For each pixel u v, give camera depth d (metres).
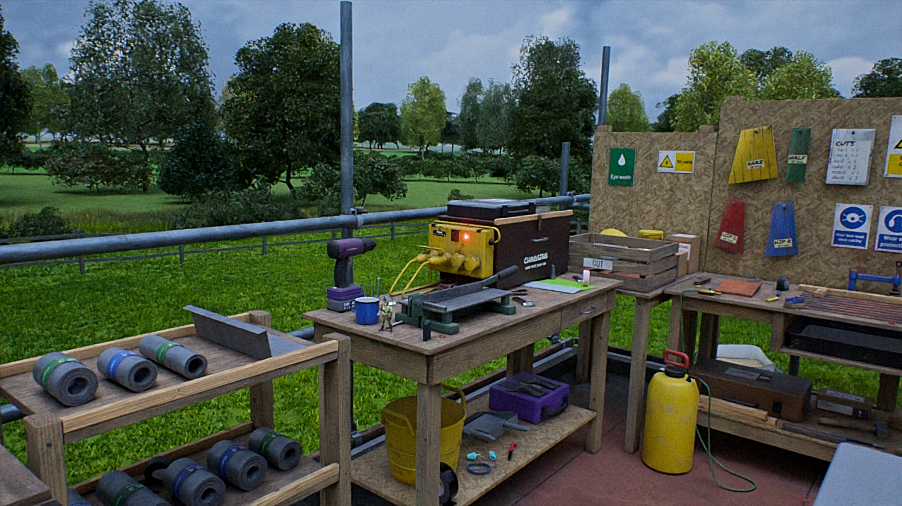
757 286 3.019
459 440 2.333
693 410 2.814
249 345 1.697
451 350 1.975
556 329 2.509
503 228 2.590
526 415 2.853
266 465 1.767
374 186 46.384
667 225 3.583
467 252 2.582
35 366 1.417
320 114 44.594
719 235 3.371
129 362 1.437
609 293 2.869
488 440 2.541
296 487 1.716
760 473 2.892
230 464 1.724
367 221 2.597
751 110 3.237
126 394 1.429
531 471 2.860
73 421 1.241
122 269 19.512
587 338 3.935
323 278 18.814
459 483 2.319
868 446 2.643
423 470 1.996
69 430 1.237
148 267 19.744
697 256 3.455
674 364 2.863
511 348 2.257
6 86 43.184
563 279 2.915
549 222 2.881
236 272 19.485
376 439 2.796
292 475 1.818
